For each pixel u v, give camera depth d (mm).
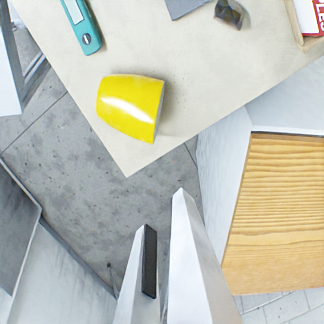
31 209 1808
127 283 125
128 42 464
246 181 775
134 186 1832
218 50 472
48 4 426
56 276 1906
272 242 913
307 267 1002
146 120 435
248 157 734
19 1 420
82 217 1980
